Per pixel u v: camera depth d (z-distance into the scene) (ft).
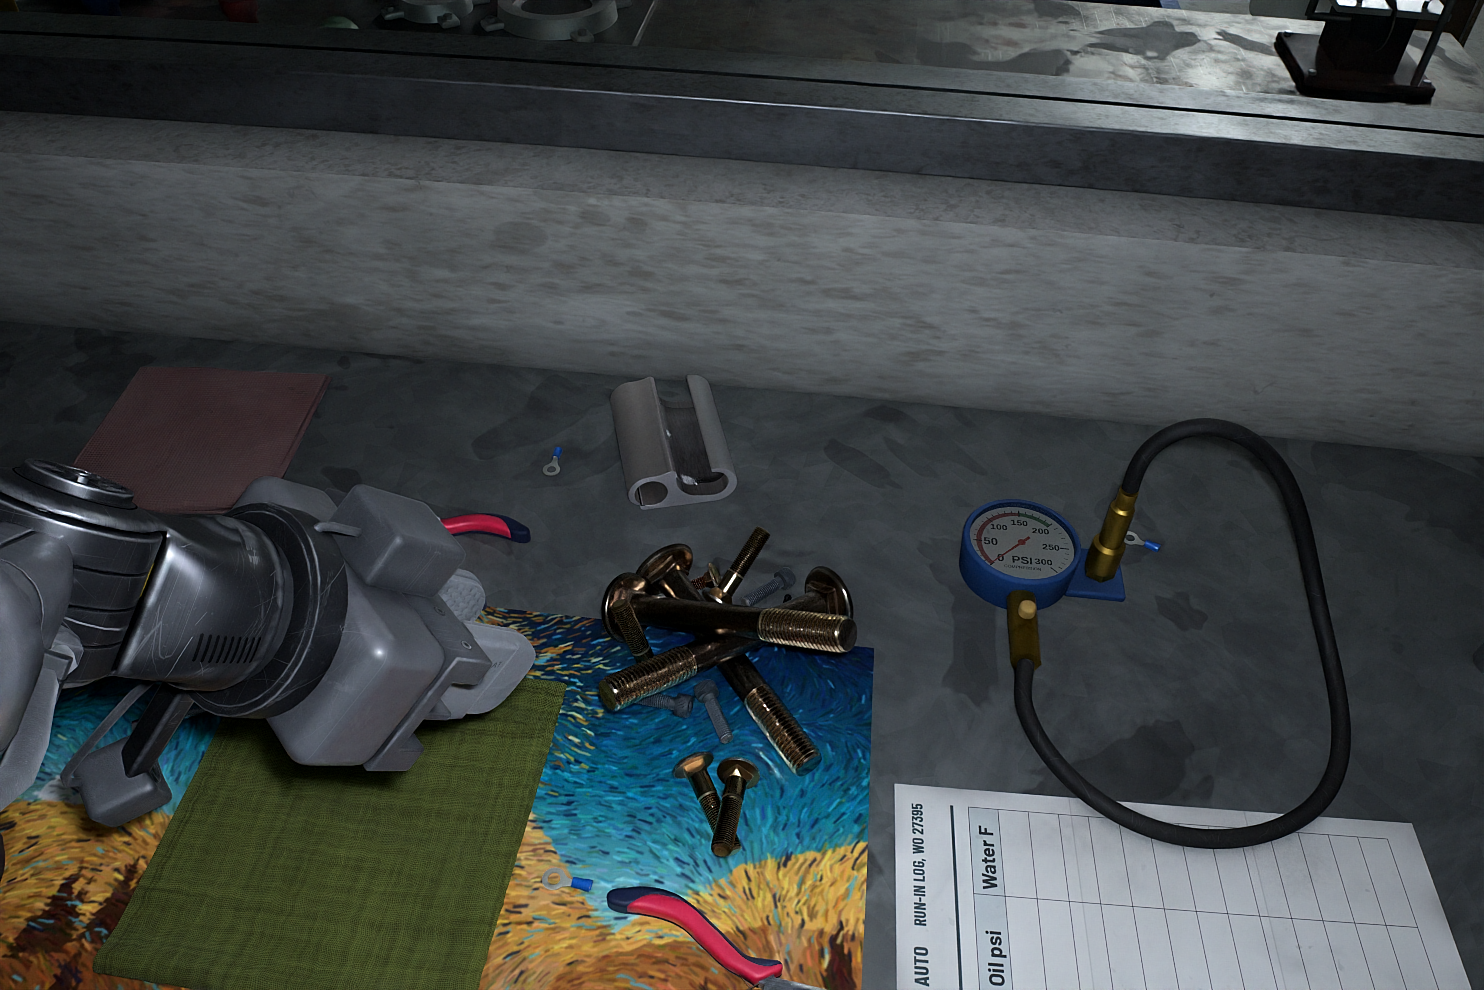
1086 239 2.359
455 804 1.886
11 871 1.788
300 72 2.518
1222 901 1.800
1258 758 2.001
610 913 1.769
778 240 2.454
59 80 2.600
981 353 2.601
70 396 2.662
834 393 2.739
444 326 2.739
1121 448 2.600
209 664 1.042
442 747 1.965
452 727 1.996
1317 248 2.333
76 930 1.724
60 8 4.402
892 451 2.576
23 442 2.541
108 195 2.581
